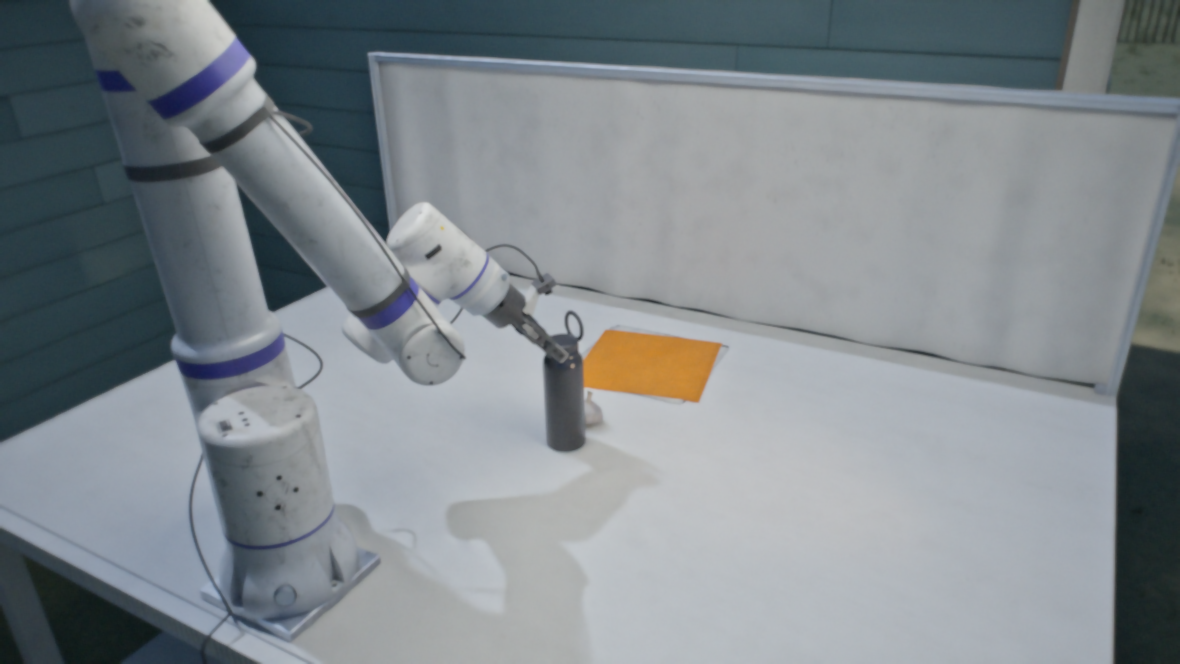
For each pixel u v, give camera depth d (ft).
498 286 4.685
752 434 5.413
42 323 8.737
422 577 4.298
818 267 6.517
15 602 5.622
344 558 4.154
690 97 6.477
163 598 4.218
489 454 5.284
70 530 4.704
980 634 3.861
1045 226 5.630
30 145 8.313
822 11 6.386
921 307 6.261
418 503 4.852
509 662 3.787
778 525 4.596
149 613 4.235
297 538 3.929
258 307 4.158
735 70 6.880
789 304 6.744
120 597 4.337
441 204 8.108
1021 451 5.164
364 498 4.907
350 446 5.405
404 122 7.917
